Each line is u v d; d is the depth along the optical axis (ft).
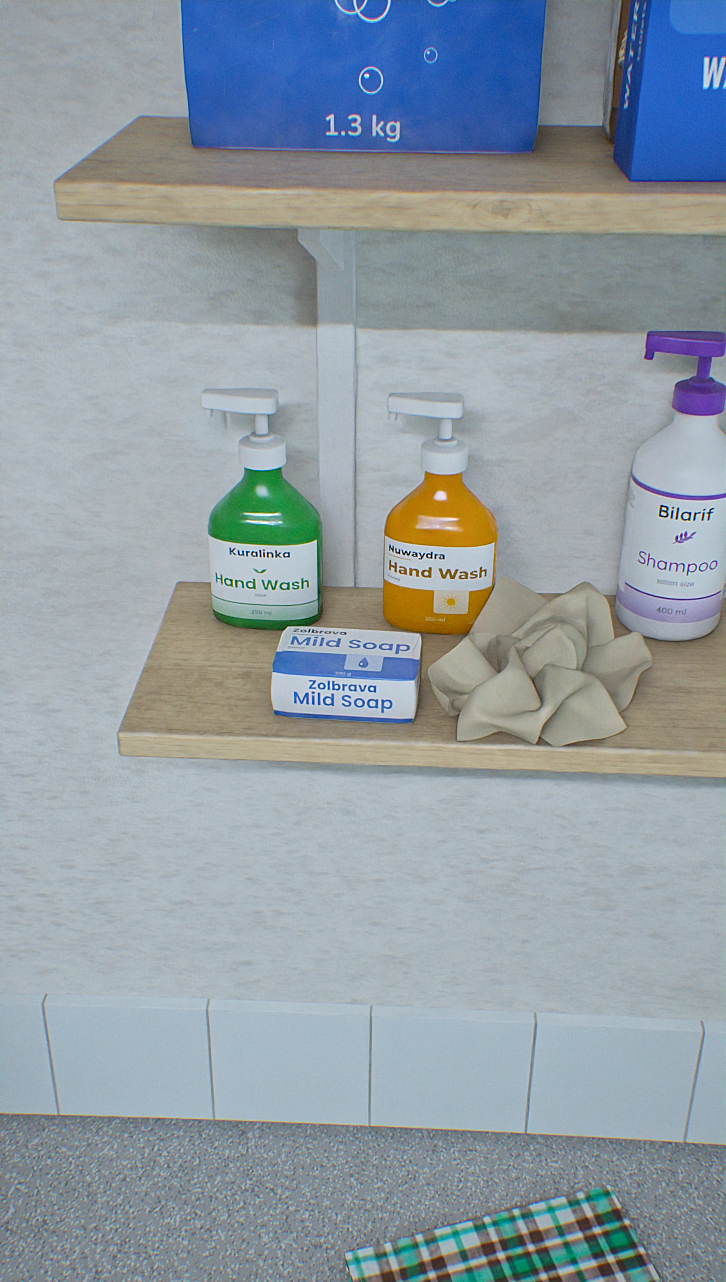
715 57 2.034
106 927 3.836
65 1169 4.012
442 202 2.059
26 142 2.730
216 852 3.676
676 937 3.763
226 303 2.878
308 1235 3.825
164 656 2.867
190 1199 3.924
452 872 3.677
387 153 2.335
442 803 3.555
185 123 2.577
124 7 2.597
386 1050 3.985
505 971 3.860
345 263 2.784
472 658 2.589
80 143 2.726
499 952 3.823
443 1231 3.803
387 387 2.959
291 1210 3.894
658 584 2.878
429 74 2.273
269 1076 4.063
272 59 2.266
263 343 2.920
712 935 3.753
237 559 2.877
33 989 3.974
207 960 3.888
